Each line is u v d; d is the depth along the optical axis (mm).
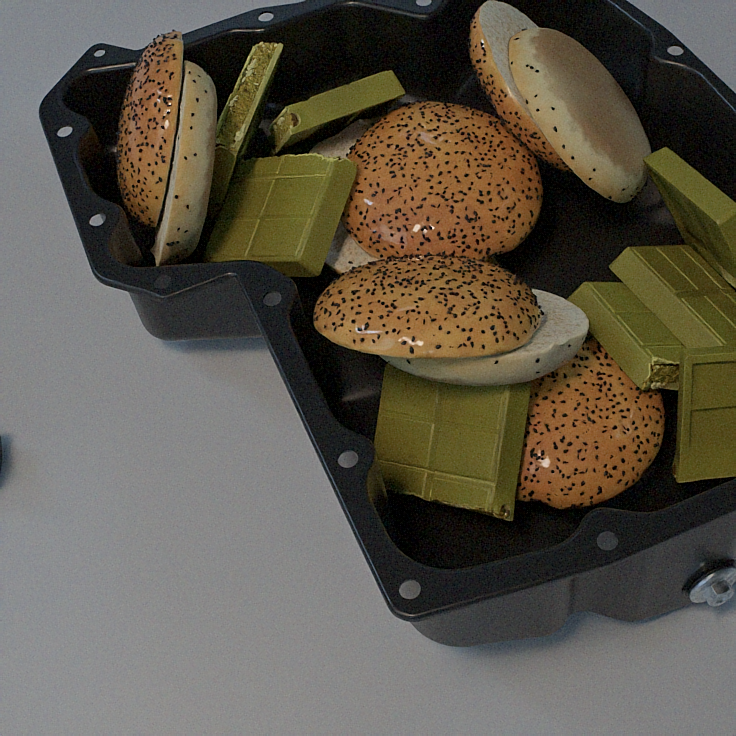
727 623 710
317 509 739
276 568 727
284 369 650
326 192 715
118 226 713
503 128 748
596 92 743
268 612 718
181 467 749
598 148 711
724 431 691
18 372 772
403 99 831
